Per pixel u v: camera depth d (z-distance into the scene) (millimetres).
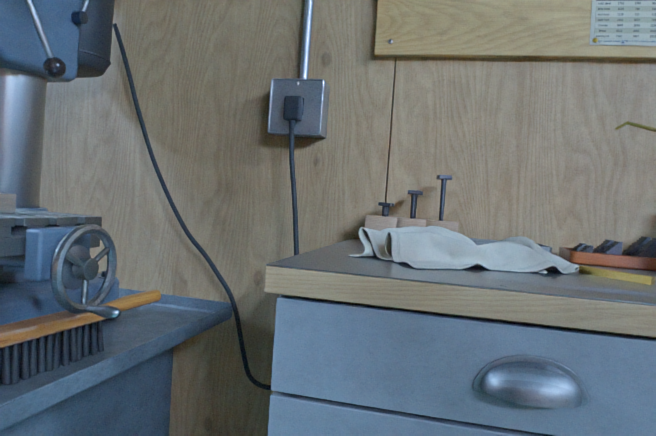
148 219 1107
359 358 506
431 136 958
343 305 511
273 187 1036
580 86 894
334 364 512
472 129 940
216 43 1064
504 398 450
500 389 453
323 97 962
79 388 591
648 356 442
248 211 1049
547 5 886
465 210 944
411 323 493
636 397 444
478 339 478
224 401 1066
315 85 955
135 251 1115
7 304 702
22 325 614
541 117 910
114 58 1125
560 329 467
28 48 823
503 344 472
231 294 1010
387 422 499
